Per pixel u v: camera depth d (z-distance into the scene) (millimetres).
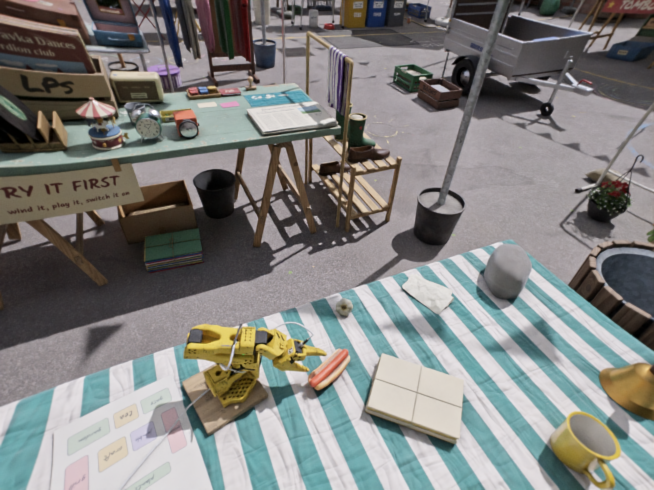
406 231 2602
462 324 1105
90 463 782
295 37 6202
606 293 1297
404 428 868
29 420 842
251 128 1915
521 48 4038
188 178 2884
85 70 1744
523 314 1152
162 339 1828
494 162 3458
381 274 2270
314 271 2245
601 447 835
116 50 2996
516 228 2725
